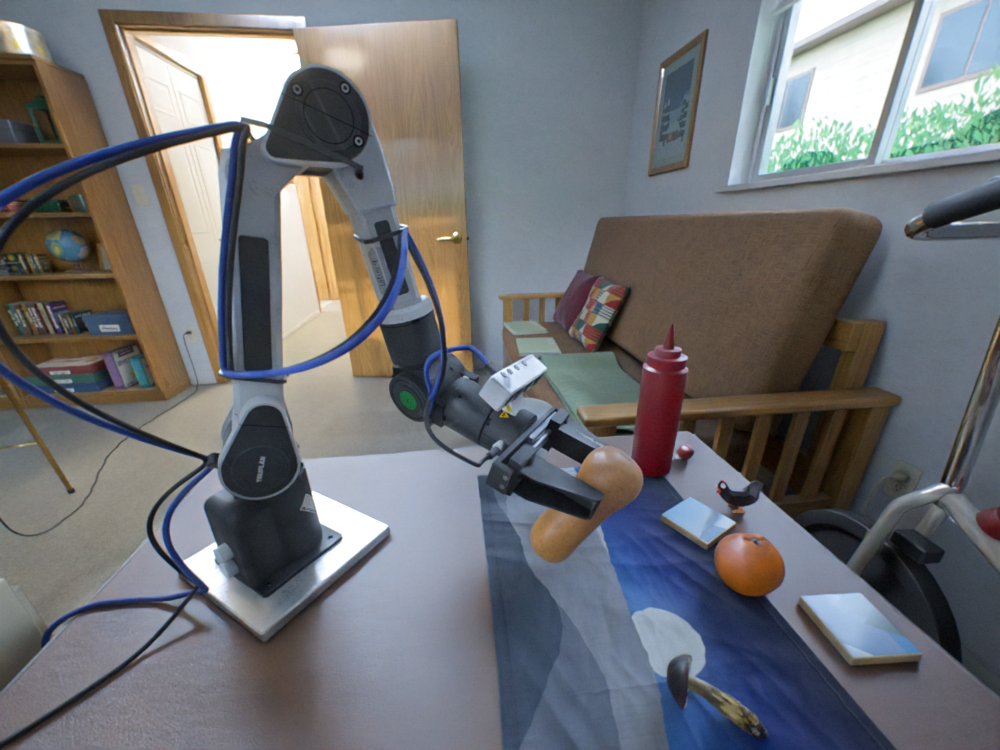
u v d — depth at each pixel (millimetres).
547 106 2475
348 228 2536
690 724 282
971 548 966
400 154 2346
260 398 338
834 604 358
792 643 334
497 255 2783
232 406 388
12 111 2160
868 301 1171
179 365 2747
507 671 317
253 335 328
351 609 371
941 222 473
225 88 3216
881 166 1081
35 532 1489
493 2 2250
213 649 338
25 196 2310
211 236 2931
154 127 2316
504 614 363
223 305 304
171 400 2610
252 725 286
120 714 294
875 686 304
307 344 3794
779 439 1189
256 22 2153
